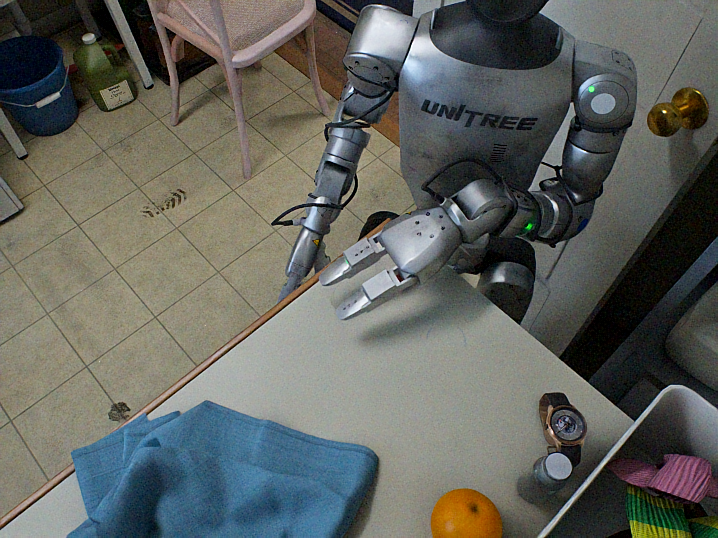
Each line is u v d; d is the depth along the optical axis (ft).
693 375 3.649
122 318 5.822
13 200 6.299
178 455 2.076
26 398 5.403
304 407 2.308
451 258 2.472
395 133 7.071
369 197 6.587
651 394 4.334
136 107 7.346
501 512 2.104
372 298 2.279
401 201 6.555
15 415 5.321
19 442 5.194
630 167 3.540
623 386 4.947
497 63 2.242
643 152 3.401
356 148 3.111
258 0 5.914
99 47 6.777
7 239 6.322
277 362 2.406
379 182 6.698
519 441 2.234
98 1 8.203
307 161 6.868
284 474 2.083
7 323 5.801
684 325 3.539
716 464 1.944
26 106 6.516
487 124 2.376
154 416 2.293
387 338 2.459
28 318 5.828
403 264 2.281
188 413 2.244
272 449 2.186
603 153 2.455
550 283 4.940
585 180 2.559
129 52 7.040
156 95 7.455
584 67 2.247
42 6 7.776
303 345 2.445
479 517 1.896
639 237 3.713
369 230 3.525
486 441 2.235
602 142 2.411
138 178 6.751
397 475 2.172
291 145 6.999
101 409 5.344
